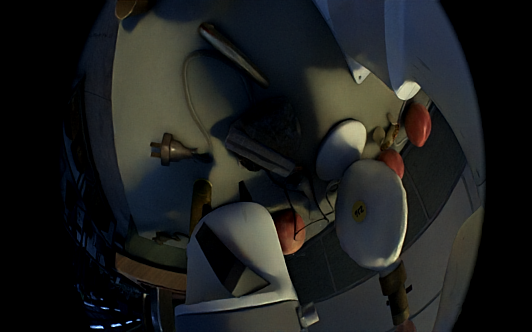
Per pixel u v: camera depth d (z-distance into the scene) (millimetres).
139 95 86
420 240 212
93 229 541
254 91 133
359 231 129
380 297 275
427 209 209
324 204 358
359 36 69
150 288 258
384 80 77
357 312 321
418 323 111
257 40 100
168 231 264
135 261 227
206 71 105
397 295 90
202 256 65
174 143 128
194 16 68
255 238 72
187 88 108
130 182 144
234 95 130
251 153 129
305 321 51
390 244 106
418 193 248
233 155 180
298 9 85
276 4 81
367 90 155
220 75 112
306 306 56
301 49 113
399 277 95
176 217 236
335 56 120
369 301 301
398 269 100
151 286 265
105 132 512
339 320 361
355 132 180
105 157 627
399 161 221
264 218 85
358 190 139
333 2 70
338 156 193
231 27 87
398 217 104
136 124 102
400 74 61
